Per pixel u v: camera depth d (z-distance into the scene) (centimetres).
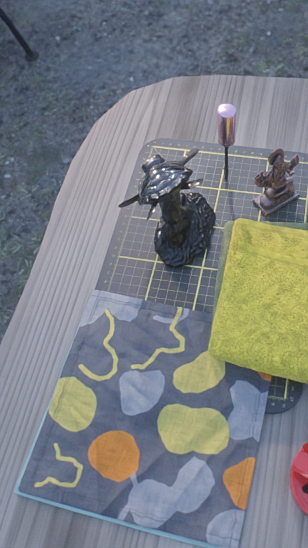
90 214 71.6
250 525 50.9
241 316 59.2
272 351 56.7
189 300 64.1
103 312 63.2
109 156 77.0
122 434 55.7
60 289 65.5
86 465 54.0
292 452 54.6
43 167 201.3
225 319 58.7
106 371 59.2
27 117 215.6
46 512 51.7
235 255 63.5
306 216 70.4
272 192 68.7
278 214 70.7
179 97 83.2
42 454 54.6
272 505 51.9
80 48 237.9
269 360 56.2
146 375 58.9
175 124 80.2
